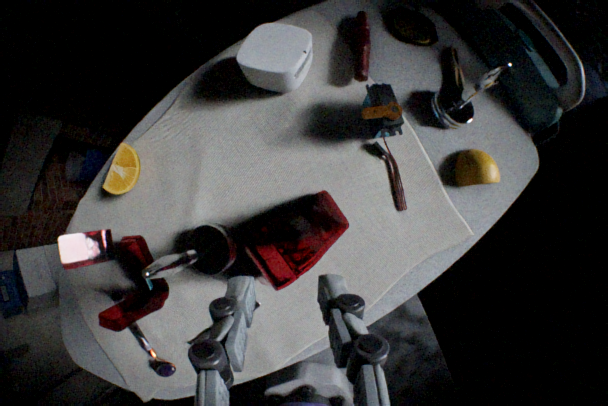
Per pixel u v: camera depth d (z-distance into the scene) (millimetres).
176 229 219
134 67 828
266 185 211
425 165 197
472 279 1031
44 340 580
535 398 274
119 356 242
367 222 205
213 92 212
